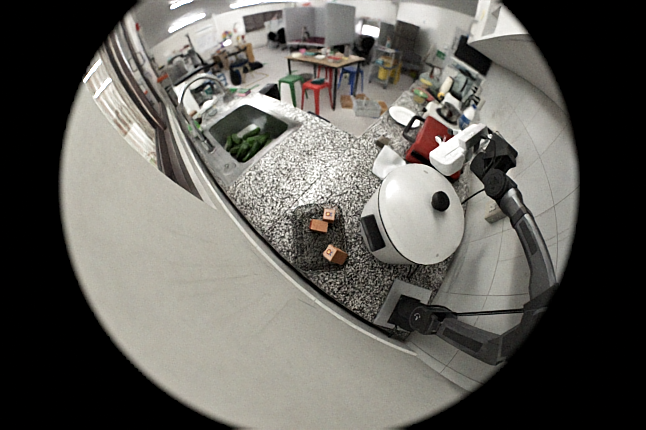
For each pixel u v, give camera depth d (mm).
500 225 232
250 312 108
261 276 218
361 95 2172
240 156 746
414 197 267
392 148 605
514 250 136
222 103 845
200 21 2252
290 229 453
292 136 640
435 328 152
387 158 552
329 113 2104
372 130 657
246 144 697
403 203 268
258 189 520
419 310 219
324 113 2104
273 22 3846
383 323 296
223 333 58
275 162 574
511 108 258
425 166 326
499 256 181
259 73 3145
